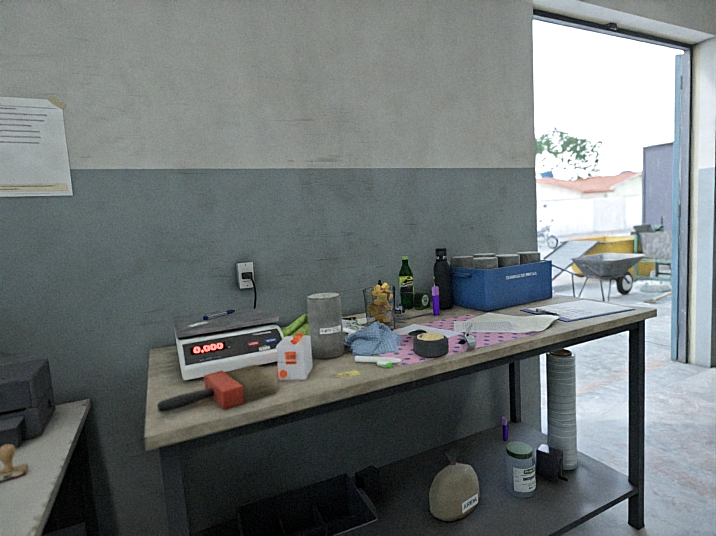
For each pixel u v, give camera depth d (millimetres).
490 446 1961
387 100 1815
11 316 1294
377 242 1838
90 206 1365
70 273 1353
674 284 3279
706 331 3146
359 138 1768
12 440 1055
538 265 1781
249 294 1609
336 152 1727
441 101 1937
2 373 1138
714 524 1633
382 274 1860
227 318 1312
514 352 1233
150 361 1299
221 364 1116
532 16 2148
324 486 1510
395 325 1545
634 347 1569
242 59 1542
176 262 1489
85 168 1352
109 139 1376
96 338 1396
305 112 1659
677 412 2521
